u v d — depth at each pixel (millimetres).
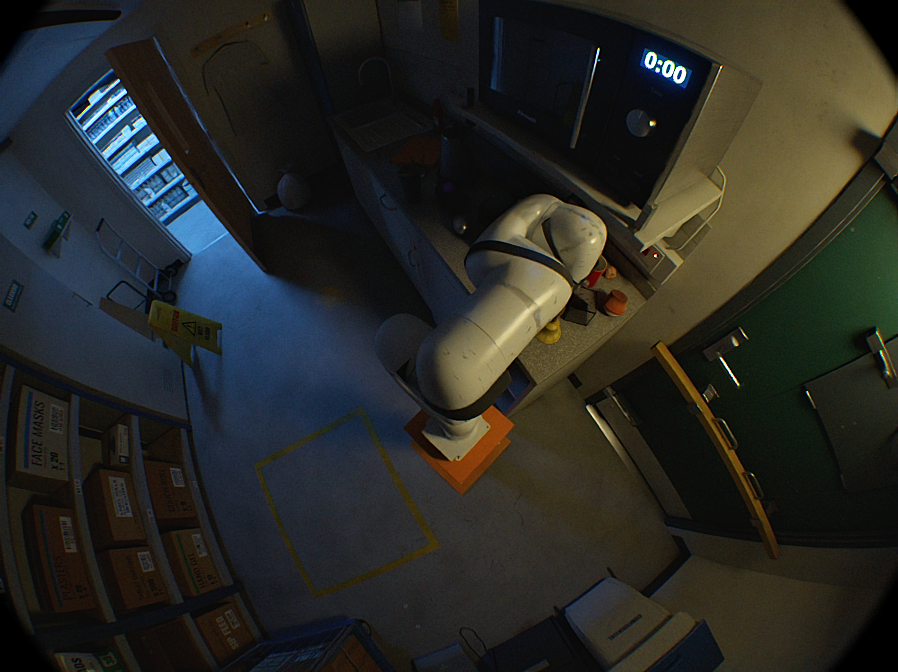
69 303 814
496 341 257
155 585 646
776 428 500
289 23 1271
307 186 2368
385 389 1698
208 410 1675
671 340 816
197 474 1471
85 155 922
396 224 1418
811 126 171
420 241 1142
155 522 884
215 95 1414
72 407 682
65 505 459
